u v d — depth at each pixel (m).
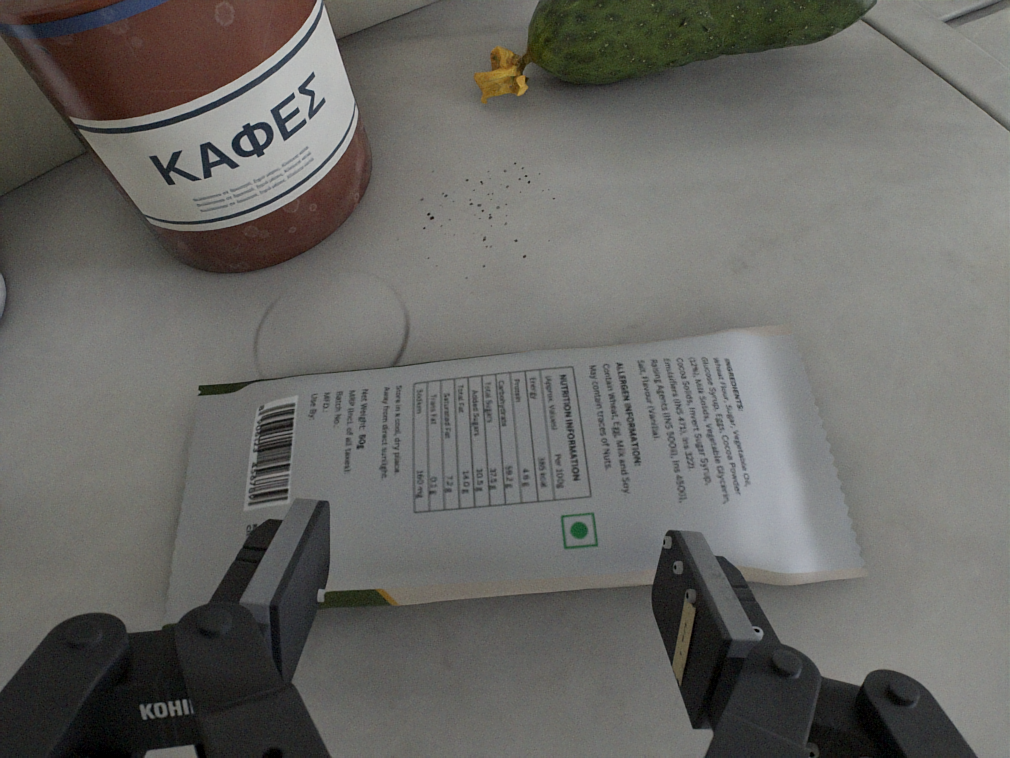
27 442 0.206
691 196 0.231
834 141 0.239
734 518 0.151
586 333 0.207
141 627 0.174
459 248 0.228
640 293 0.213
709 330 0.204
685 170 0.237
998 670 0.147
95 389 0.214
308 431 0.172
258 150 0.188
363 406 0.174
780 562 0.150
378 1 0.291
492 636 0.166
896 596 0.160
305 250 0.231
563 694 0.157
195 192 0.192
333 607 0.160
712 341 0.178
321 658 0.166
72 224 0.256
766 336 0.187
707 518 0.151
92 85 0.155
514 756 0.151
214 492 0.179
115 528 0.189
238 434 0.184
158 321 0.226
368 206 0.242
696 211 0.227
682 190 0.233
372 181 0.249
